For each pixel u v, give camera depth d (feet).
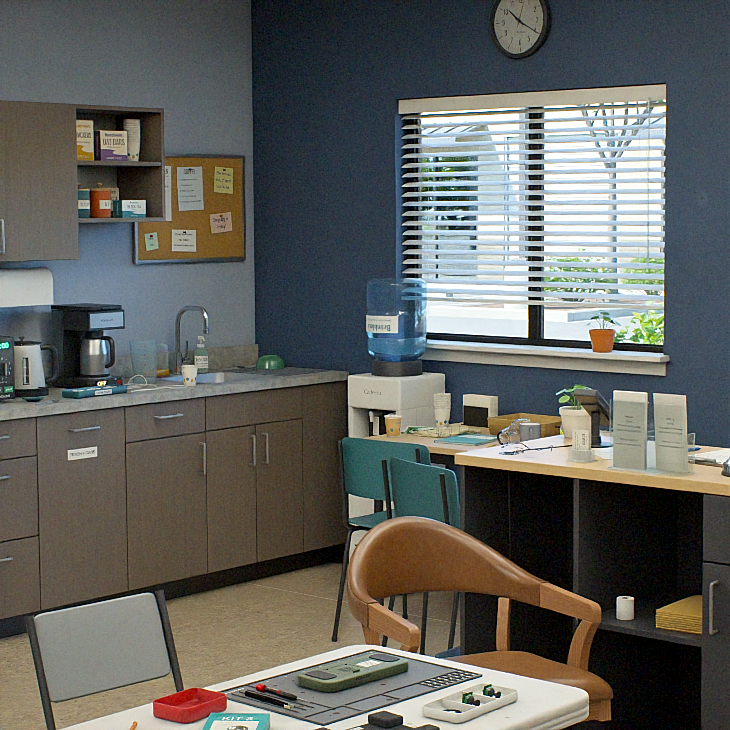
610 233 23.518
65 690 12.513
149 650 13.086
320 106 26.638
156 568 23.926
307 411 26.035
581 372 23.829
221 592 25.008
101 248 25.441
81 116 24.954
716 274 22.348
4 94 23.998
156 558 23.916
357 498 25.038
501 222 24.718
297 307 27.262
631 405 15.581
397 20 25.517
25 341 23.354
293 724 10.356
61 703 19.446
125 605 13.056
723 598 14.926
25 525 22.198
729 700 14.960
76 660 12.651
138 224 25.866
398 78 25.584
